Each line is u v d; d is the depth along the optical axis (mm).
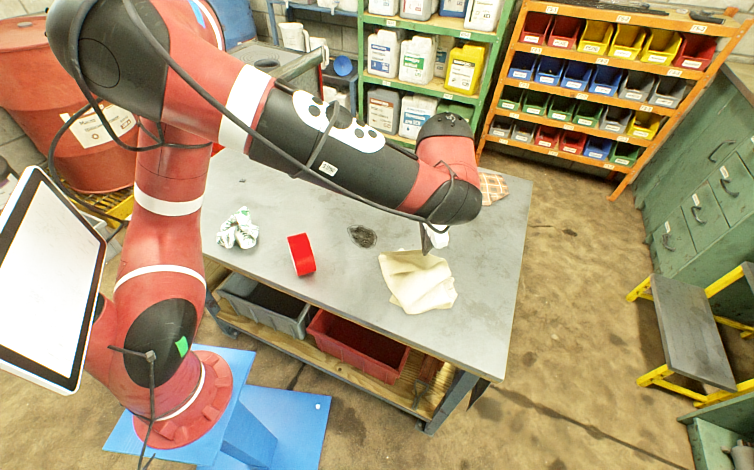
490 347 763
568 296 1877
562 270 2007
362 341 1418
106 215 547
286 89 323
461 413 1435
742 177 1538
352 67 2578
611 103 2063
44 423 1356
